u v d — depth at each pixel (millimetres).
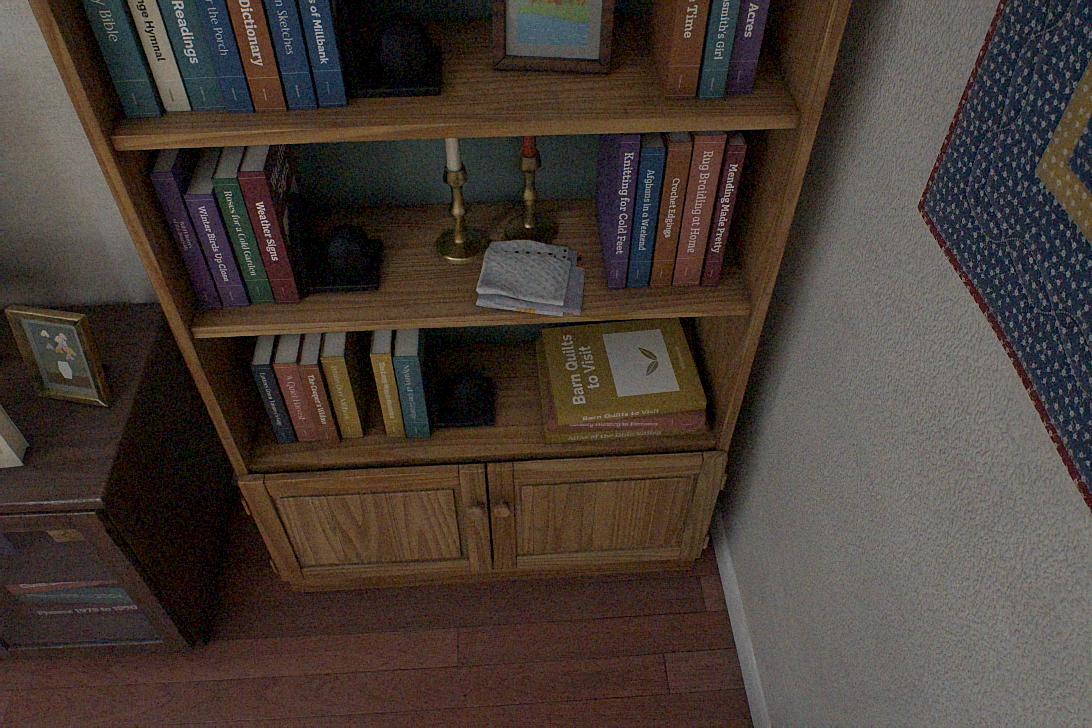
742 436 1670
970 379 842
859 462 1119
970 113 793
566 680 1688
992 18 772
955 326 865
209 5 917
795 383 1353
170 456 1567
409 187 1391
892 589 1036
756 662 1637
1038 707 748
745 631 1684
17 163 1327
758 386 1551
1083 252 652
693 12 964
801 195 1288
